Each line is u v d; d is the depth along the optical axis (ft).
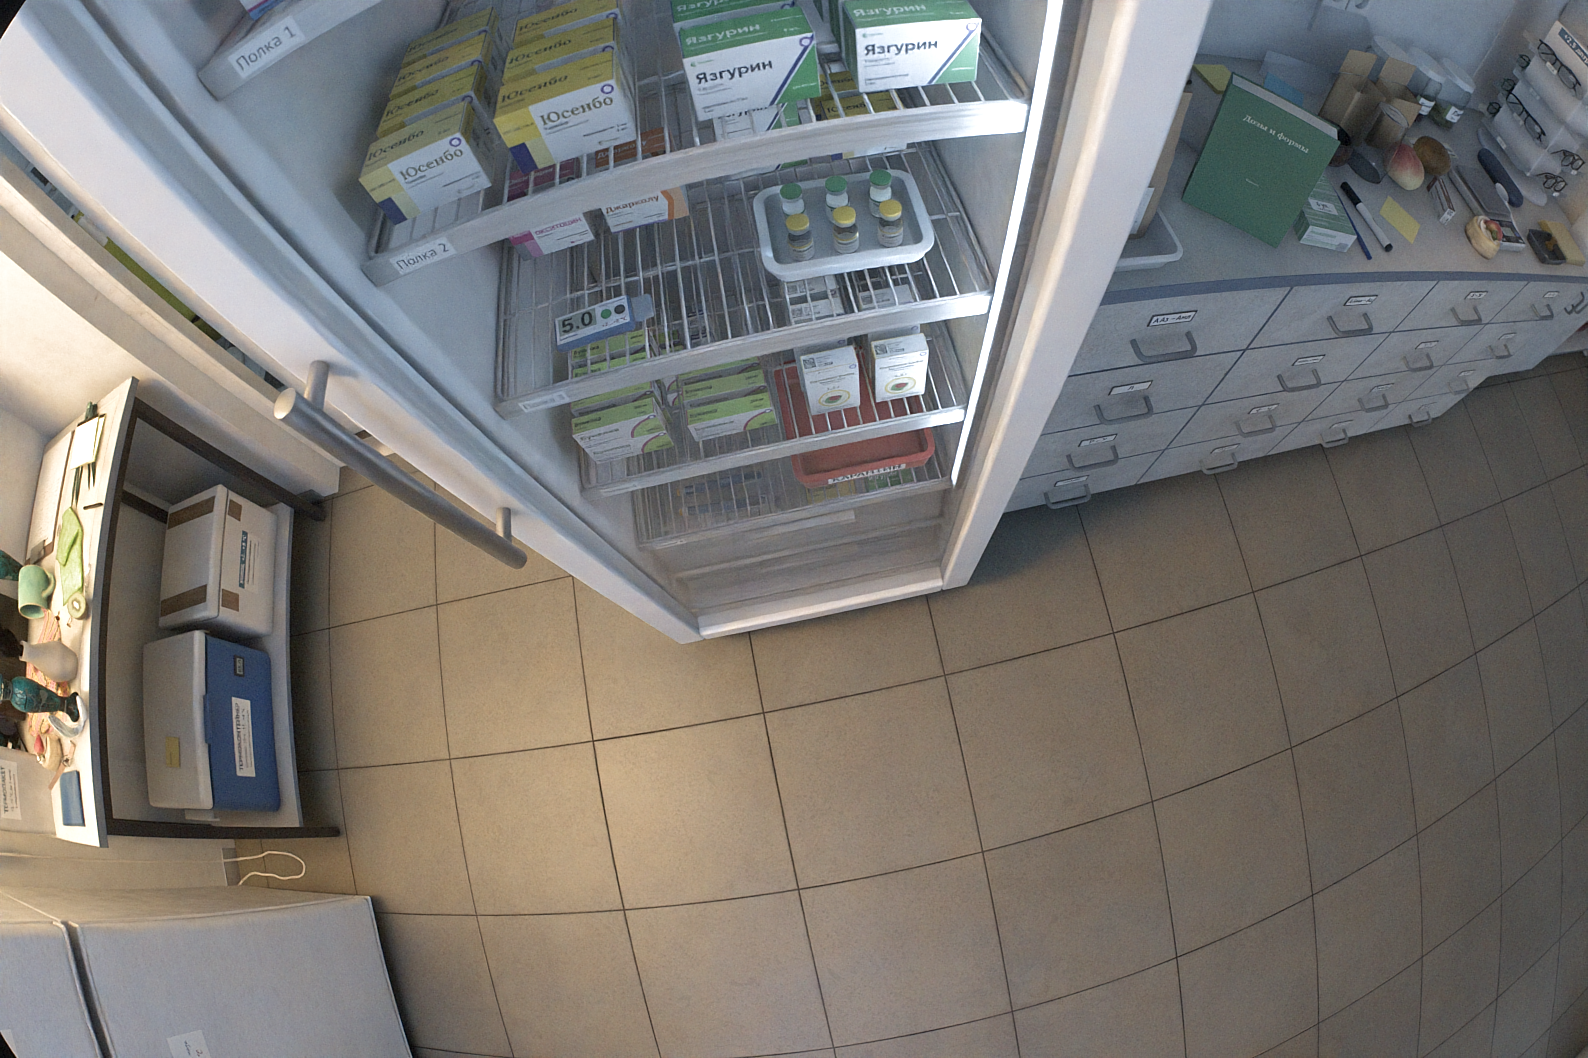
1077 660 4.948
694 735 5.027
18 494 2.977
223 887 4.321
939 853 4.629
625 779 4.964
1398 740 4.401
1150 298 2.560
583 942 4.595
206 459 4.288
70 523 2.895
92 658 2.659
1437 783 4.208
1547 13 1.674
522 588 5.479
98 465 3.070
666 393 3.000
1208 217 2.584
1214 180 2.408
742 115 2.083
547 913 4.678
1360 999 3.716
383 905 4.735
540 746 5.083
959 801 4.729
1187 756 4.641
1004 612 5.105
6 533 2.807
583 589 5.432
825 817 4.777
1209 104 2.827
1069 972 4.246
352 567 5.691
